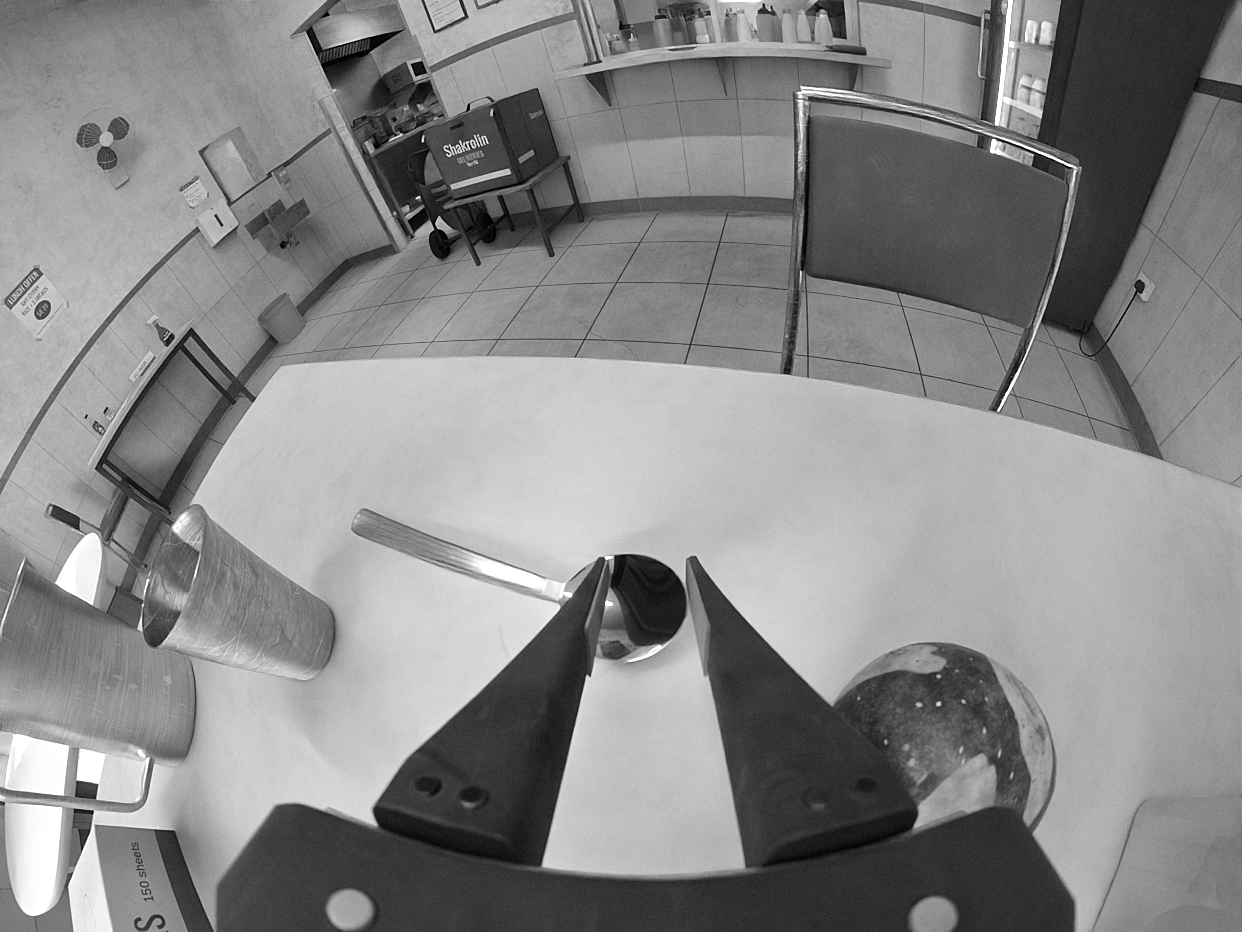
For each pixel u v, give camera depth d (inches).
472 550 7.95
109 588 17.63
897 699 3.24
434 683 6.52
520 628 6.86
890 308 50.77
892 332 48.00
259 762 5.75
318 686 6.77
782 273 59.61
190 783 5.25
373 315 85.11
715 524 7.21
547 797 2.21
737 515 7.21
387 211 100.10
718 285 60.41
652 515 7.58
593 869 4.34
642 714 5.68
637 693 5.88
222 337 80.46
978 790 2.00
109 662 4.31
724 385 8.97
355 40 62.90
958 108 36.42
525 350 60.55
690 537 7.18
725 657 3.44
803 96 11.95
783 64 44.95
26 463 26.42
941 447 6.91
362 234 105.17
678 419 8.70
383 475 9.76
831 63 41.26
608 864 4.36
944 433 7.06
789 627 5.93
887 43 33.13
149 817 4.26
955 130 40.31
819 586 6.17
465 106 65.65
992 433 6.73
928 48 30.00
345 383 13.02
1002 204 10.56
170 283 59.10
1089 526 4.88
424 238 110.91
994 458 6.43
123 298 46.40
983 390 39.63
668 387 9.28
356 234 105.49
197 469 73.98
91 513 45.65
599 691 6.01
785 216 71.66
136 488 58.10
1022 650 4.40
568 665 3.43
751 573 6.57
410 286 88.71
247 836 4.55
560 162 70.33
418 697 6.40
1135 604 3.57
